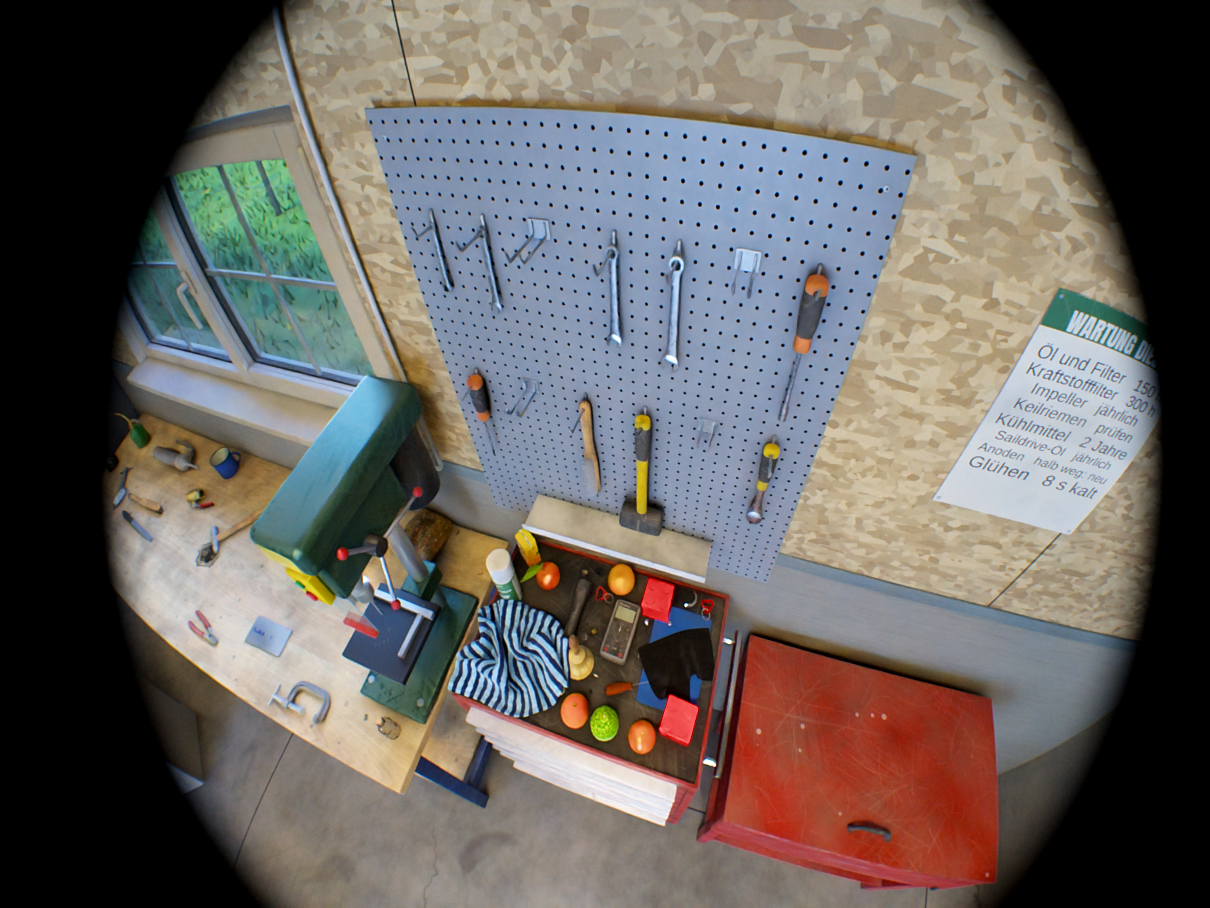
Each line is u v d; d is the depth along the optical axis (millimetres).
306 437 1362
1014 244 547
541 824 1840
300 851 1733
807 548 1104
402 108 647
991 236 552
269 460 1778
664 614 1294
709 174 598
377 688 1257
